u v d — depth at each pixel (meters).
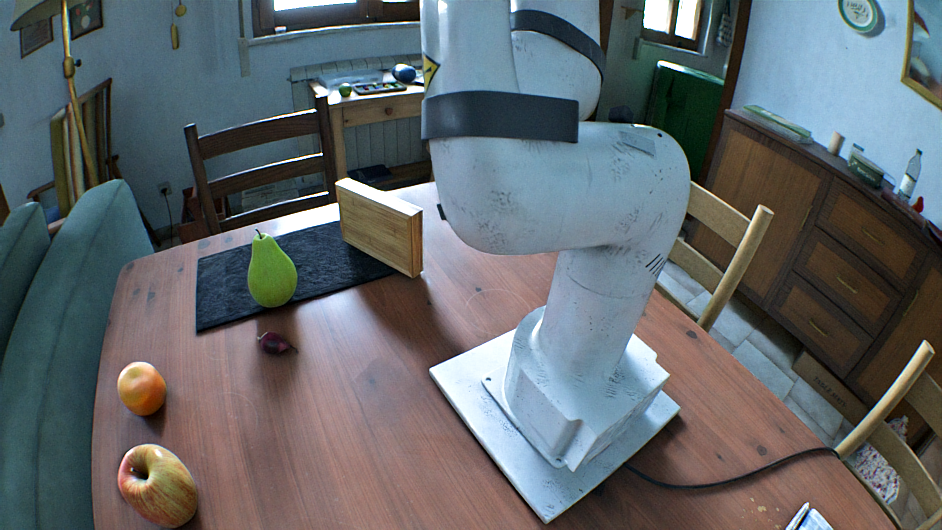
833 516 0.232
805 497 0.266
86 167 1.057
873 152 1.021
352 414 0.375
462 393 0.394
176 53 1.388
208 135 0.776
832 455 0.299
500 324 0.492
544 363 0.333
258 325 0.460
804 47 1.172
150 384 0.320
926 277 0.660
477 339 0.470
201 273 0.524
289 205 0.973
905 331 0.759
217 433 0.331
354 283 0.532
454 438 0.362
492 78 0.173
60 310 0.378
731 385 0.410
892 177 0.901
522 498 0.312
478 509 0.303
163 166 1.646
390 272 0.555
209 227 0.858
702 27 3.170
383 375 0.419
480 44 0.168
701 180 1.976
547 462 0.331
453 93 0.178
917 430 0.640
